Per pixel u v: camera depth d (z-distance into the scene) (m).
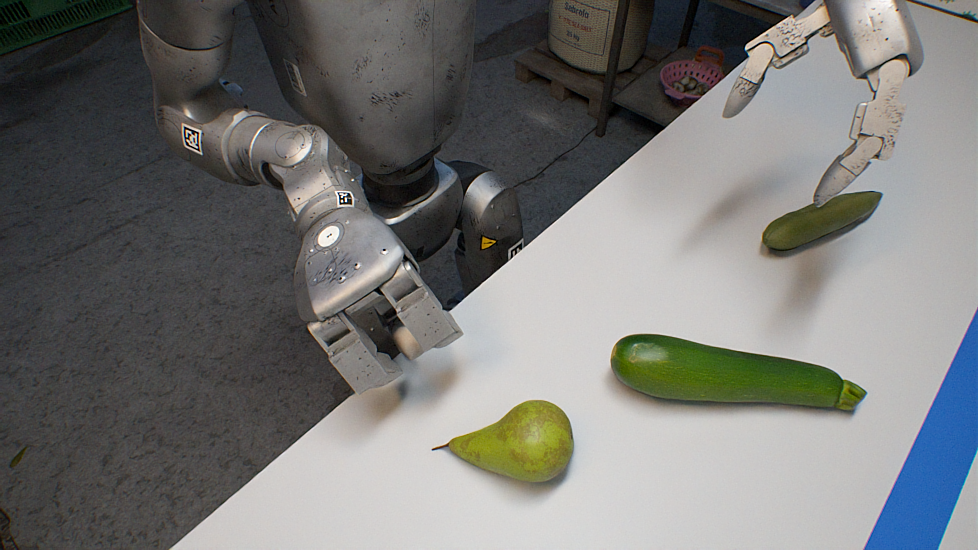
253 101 2.117
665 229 0.608
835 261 0.582
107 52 2.322
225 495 1.229
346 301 0.389
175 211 1.762
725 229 0.609
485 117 2.070
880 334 0.527
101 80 2.199
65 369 1.417
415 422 0.470
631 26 1.925
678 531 0.419
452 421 0.471
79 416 1.340
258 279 1.598
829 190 0.402
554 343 0.519
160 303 1.544
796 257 0.585
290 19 0.468
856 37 0.371
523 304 0.546
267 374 1.412
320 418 1.341
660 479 0.443
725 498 0.434
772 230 0.560
